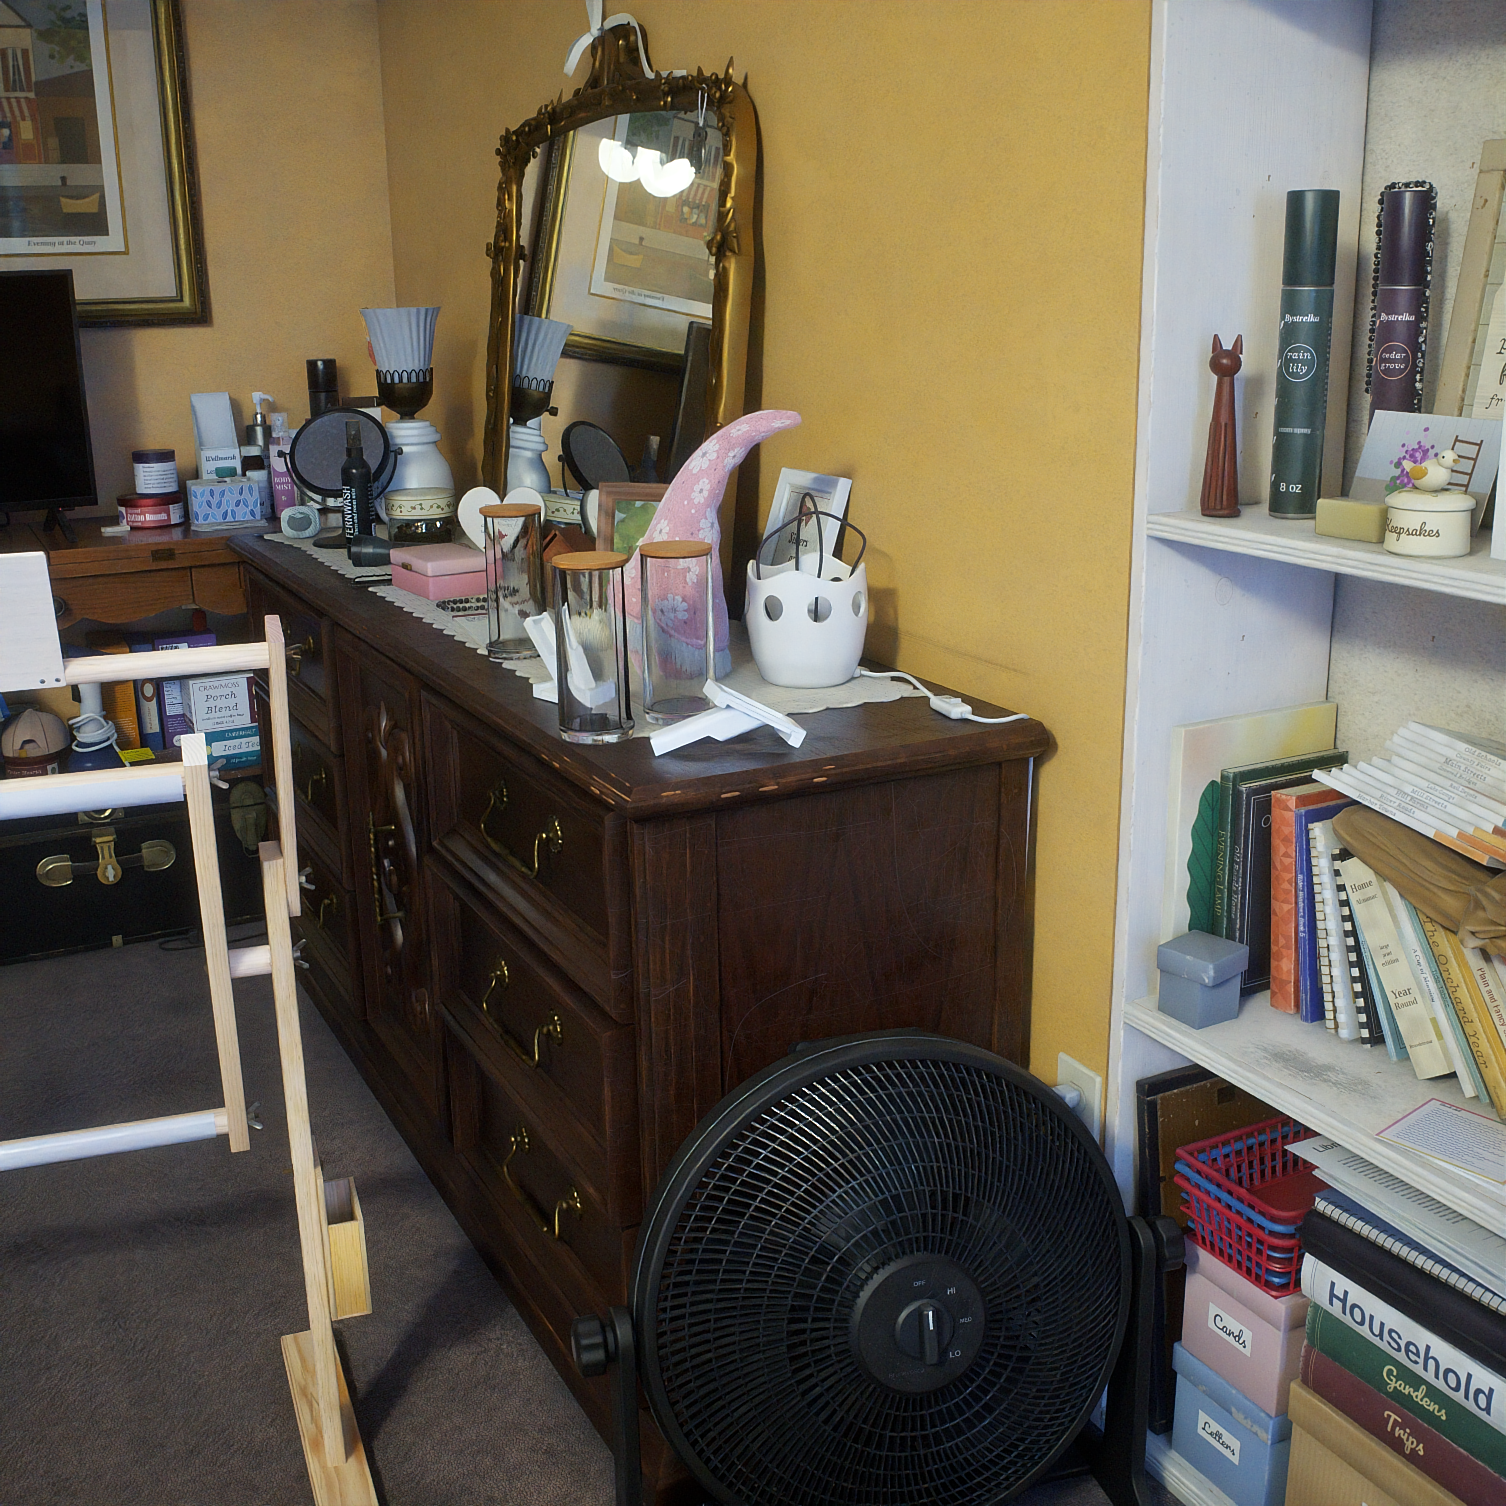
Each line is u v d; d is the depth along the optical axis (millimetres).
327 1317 1724
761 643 1852
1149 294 1519
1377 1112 1468
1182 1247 1619
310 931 3017
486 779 2003
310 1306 1715
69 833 3146
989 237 1719
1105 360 1586
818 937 1670
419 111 3299
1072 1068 1784
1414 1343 1417
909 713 1755
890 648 2005
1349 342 1633
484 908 1968
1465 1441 1390
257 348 3510
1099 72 1534
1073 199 1593
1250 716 1670
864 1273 1474
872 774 1618
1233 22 1482
